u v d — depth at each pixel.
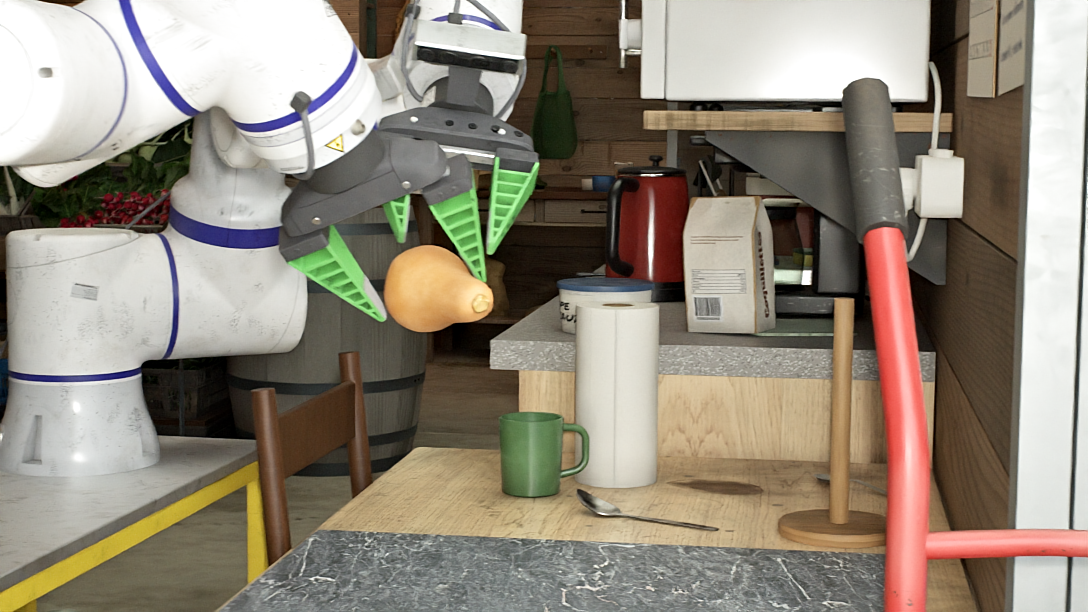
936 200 2.028
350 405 2.308
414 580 1.767
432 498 2.165
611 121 9.196
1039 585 1.428
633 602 1.693
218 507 5.570
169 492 2.055
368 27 7.440
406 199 1.425
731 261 2.542
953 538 1.132
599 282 2.586
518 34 1.455
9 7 1.023
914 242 2.195
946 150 2.044
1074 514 1.424
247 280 2.216
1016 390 1.437
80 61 1.061
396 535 1.956
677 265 3.025
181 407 6.106
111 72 1.115
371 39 7.443
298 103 1.195
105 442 2.152
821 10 2.234
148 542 5.108
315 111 1.210
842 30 2.233
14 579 1.701
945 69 2.407
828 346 2.446
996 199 1.672
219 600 4.505
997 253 1.643
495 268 8.956
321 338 5.940
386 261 6.023
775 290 2.806
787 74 2.248
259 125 1.216
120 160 6.357
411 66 1.521
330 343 5.946
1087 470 1.418
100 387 2.158
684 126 2.254
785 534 1.975
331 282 1.358
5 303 7.055
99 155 1.194
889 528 1.130
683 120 2.254
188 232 2.197
